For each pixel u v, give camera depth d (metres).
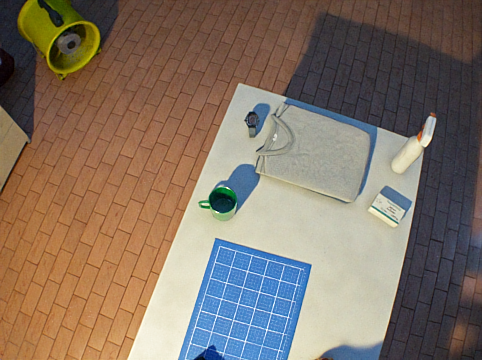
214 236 1.234
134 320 1.850
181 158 2.156
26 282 1.895
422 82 2.377
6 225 2.000
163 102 2.281
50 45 1.984
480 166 2.175
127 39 2.452
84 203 2.056
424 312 1.875
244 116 1.385
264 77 2.353
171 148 2.177
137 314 1.861
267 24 2.507
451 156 2.193
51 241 1.977
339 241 1.233
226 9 2.550
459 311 1.874
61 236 1.989
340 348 1.116
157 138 2.199
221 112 2.261
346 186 1.257
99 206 2.052
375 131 1.375
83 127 2.218
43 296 1.873
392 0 2.637
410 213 1.269
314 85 2.340
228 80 2.341
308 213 1.265
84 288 1.897
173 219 2.036
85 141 2.186
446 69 2.425
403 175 1.317
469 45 2.516
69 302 1.870
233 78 2.346
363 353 1.110
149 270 1.940
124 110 2.260
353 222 1.256
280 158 1.297
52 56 2.248
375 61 2.421
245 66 2.379
